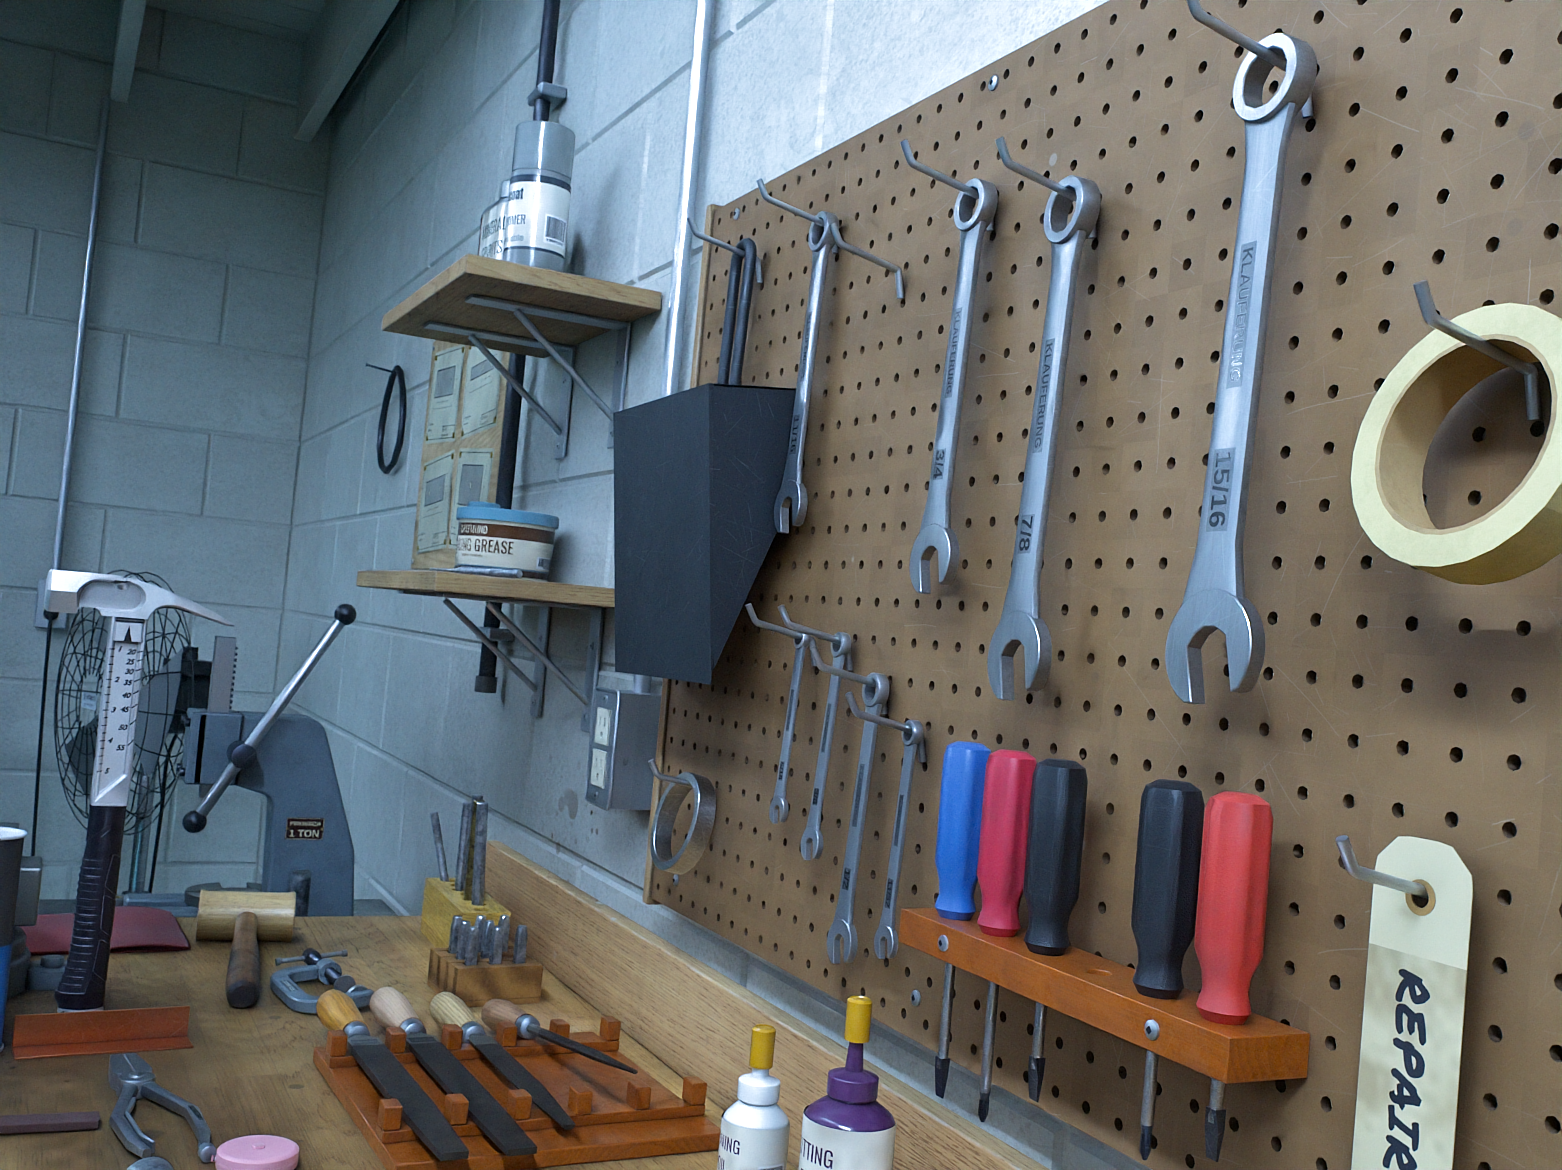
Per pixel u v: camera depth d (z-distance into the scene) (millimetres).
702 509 1083
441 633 2147
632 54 1633
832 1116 841
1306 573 655
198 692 2968
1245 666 626
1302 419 666
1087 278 817
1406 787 597
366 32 2835
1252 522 687
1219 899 631
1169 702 725
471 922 1493
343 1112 1055
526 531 1601
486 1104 1026
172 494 3423
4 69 3263
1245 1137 655
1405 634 604
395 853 2270
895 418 989
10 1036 1158
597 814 1499
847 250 975
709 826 1140
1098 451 794
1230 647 635
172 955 1453
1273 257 654
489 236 1692
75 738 2906
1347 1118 607
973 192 897
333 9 3153
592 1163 999
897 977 920
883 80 1107
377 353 2796
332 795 2008
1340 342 650
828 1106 849
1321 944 627
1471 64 603
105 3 3353
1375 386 632
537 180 1581
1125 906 739
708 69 1426
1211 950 630
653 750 1359
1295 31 693
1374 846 608
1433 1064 556
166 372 3416
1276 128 658
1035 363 853
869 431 1019
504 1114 1009
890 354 1004
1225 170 726
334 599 2949
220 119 3466
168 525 3420
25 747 3289
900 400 986
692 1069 1189
